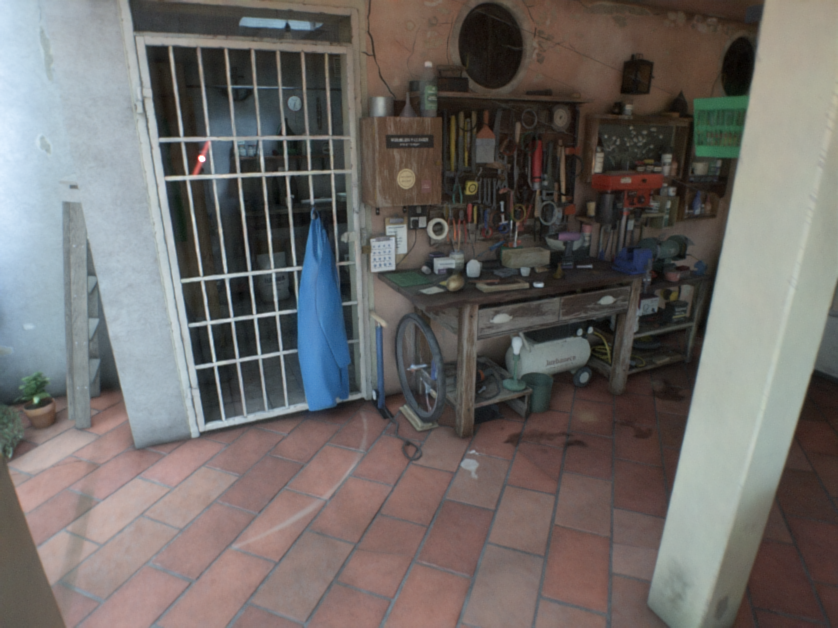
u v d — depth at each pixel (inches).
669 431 103.08
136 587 66.70
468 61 103.78
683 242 129.83
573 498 84.14
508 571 69.84
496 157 108.17
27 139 99.69
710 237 150.28
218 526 77.94
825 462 92.09
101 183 81.66
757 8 48.40
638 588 66.73
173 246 87.83
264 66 176.36
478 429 104.52
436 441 100.31
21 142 99.41
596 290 105.67
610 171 122.52
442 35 97.97
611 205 113.34
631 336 113.53
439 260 105.43
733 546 53.29
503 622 62.25
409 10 93.89
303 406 108.19
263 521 79.09
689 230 145.31
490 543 74.99
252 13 83.98
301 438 101.27
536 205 115.50
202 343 131.27
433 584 67.83
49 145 101.58
